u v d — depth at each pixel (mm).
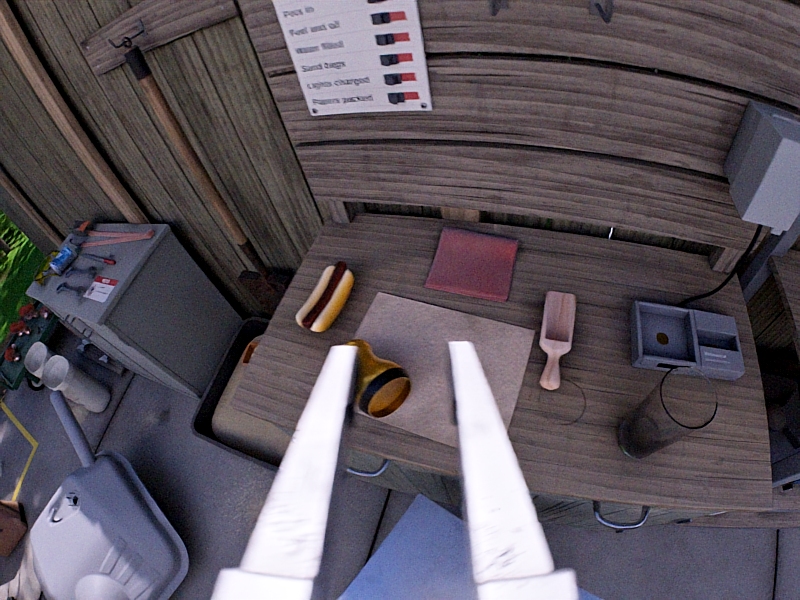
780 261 487
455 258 696
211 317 1411
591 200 557
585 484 437
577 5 328
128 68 675
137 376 1744
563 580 71
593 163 502
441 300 655
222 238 1208
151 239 1084
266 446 1260
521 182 578
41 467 1475
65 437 1577
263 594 73
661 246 705
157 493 1345
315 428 123
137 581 950
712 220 488
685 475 406
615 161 485
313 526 92
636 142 446
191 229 1218
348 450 672
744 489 366
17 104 832
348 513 1225
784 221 327
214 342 1444
